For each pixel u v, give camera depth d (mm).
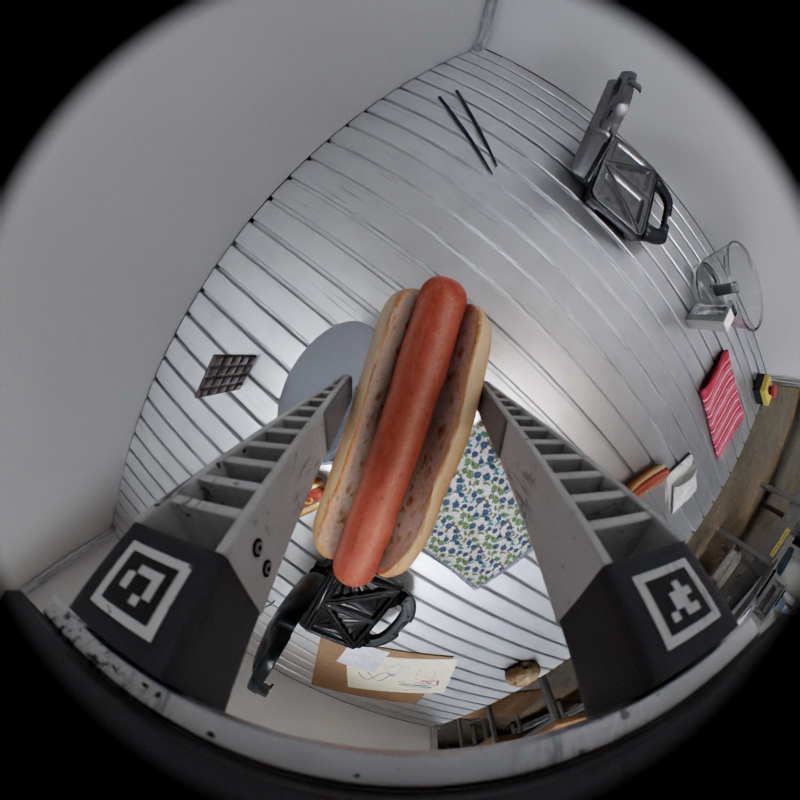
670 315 421
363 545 101
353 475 116
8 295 88
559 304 434
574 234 413
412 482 120
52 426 236
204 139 217
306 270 437
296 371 301
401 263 432
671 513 475
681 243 395
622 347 435
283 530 56
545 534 54
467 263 440
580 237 413
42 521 234
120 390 384
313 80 249
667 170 339
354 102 351
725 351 401
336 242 441
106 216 176
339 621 455
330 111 337
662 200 349
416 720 600
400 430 104
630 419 451
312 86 260
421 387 103
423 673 544
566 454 66
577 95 340
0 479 120
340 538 110
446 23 232
